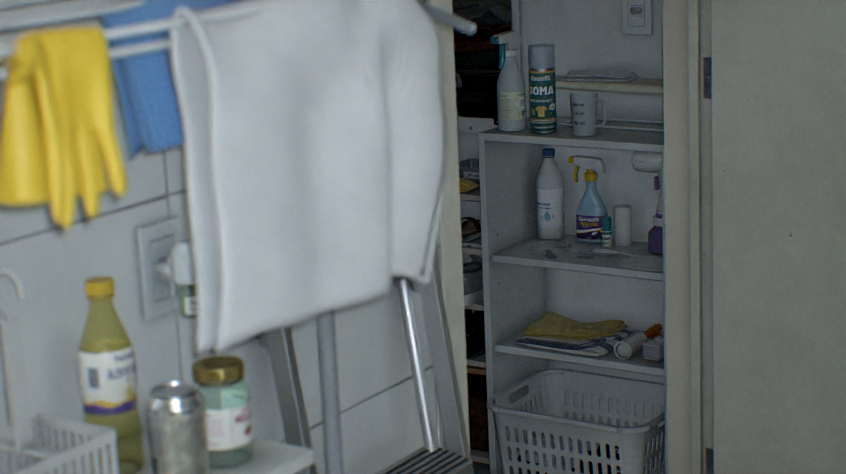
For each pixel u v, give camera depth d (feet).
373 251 5.407
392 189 5.615
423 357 9.001
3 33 6.351
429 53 5.629
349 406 8.464
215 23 4.867
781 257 11.725
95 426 6.235
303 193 5.160
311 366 8.166
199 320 5.013
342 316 8.346
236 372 6.644
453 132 8.973
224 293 4.865
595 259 13.898
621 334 14.232
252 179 4.892
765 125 11.582
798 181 11.537
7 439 6.279
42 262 6.624
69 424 6.309
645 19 13.979
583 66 14.424
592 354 13.928
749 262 11.866
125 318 7.047
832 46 11.203
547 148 14.590
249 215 4.902
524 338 14.434
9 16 6.368
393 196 5.618
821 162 11.417
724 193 11.859
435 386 9.136
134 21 5.275
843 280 11.511
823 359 11.715
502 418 14.112
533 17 14.589
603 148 13.368
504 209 14.338
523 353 14.248
